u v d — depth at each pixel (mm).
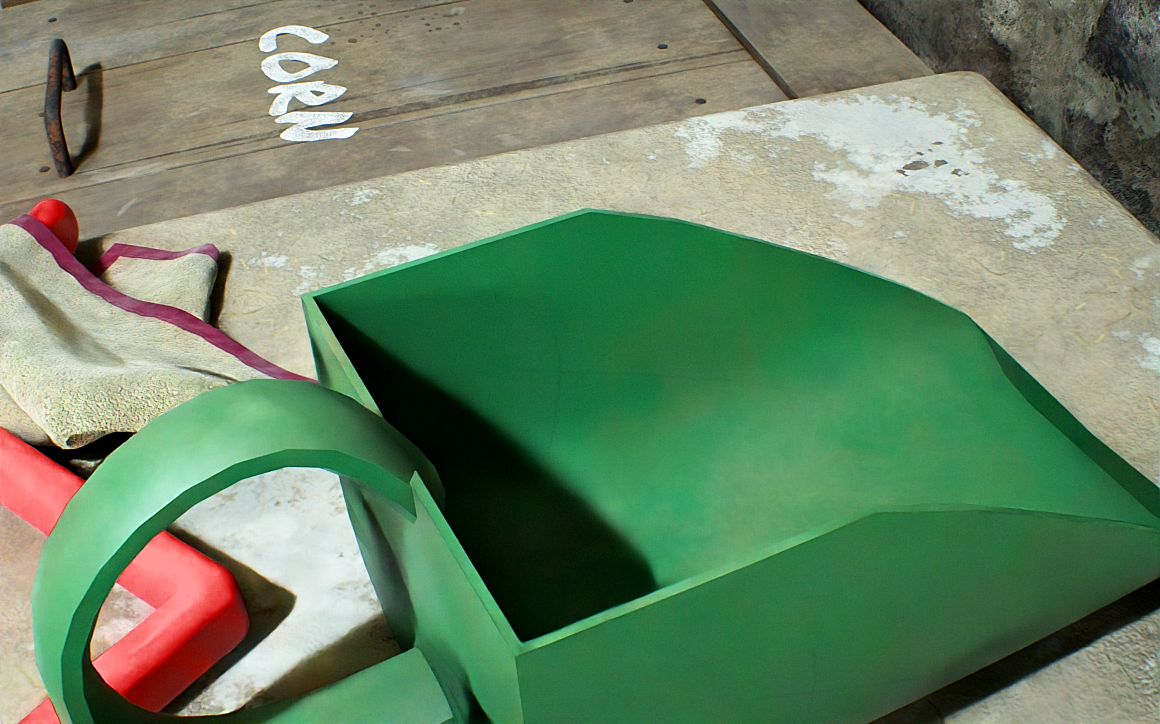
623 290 420
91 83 969
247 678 404
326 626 418
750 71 905
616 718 300
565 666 285
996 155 599
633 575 422
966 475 444
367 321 390
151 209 826
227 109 918
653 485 442
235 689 401
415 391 408
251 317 544
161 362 498
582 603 415
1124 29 715
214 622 395
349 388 354
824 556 301
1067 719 368
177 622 388
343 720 362
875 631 323
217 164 861
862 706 338
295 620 421
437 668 362
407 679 370
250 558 442
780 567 297
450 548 302
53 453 489
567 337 421
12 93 969
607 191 596
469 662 321
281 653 411
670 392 445
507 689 293
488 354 412
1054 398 454
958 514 314
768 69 909
